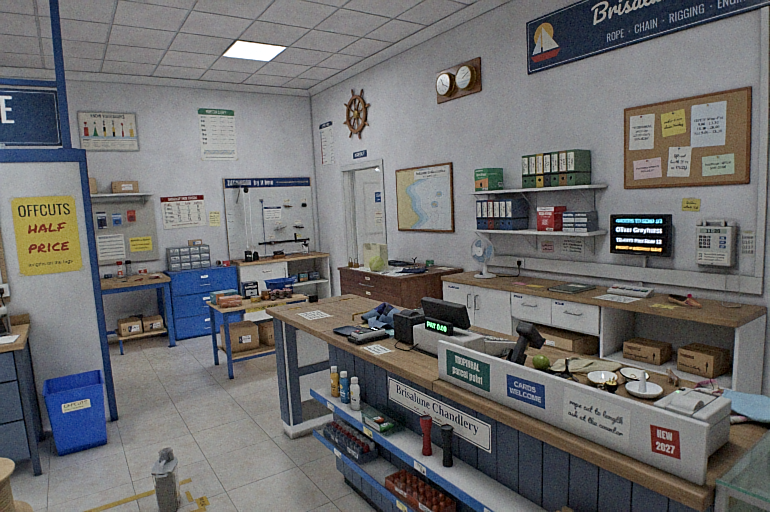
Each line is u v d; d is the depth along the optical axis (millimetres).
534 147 3972
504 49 4112
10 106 3224
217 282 6219
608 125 3411
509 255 4330
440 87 4736
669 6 2946
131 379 4650
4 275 3241
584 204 3645
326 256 7118
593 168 3549
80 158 3456
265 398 4050
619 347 3294
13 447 2827
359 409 2258
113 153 5849
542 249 4017
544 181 3654
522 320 3881
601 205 3529
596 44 3389
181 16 4164
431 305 2126
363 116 6009
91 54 4966
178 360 5199
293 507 2541
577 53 3522
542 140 3898
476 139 4510
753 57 2624
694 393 1278
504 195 4302
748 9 2595
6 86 5186
